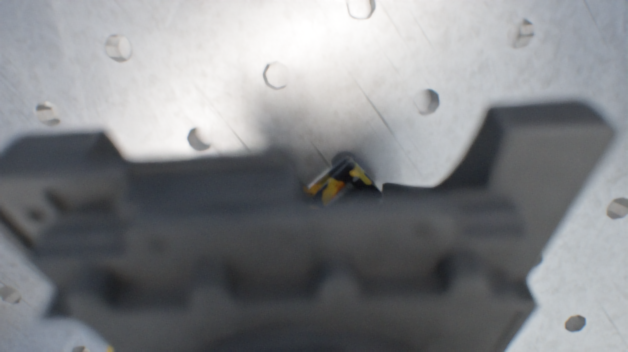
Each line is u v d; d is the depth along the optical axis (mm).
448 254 58
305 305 59
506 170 71
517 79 175
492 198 63
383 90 177
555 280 210
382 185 182
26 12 168
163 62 174
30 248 77
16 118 183
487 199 63
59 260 59
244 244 57
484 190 76
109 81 177
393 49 171
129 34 170
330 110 181
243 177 61
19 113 182
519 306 60
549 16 167
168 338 67
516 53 172
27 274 211
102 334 66
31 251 78
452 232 55
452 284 55
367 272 62
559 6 165
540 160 69
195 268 61
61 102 180
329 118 182
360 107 180
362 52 172
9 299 219
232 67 174
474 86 177
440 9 166
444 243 57
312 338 62
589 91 177
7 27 170
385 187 173
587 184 74
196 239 56
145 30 170
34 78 177
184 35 170
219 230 54
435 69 174
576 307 216
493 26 168
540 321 219
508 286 60
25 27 170
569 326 226
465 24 168
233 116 182
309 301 60
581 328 221
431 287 60
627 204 198
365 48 171
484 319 63
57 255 60
